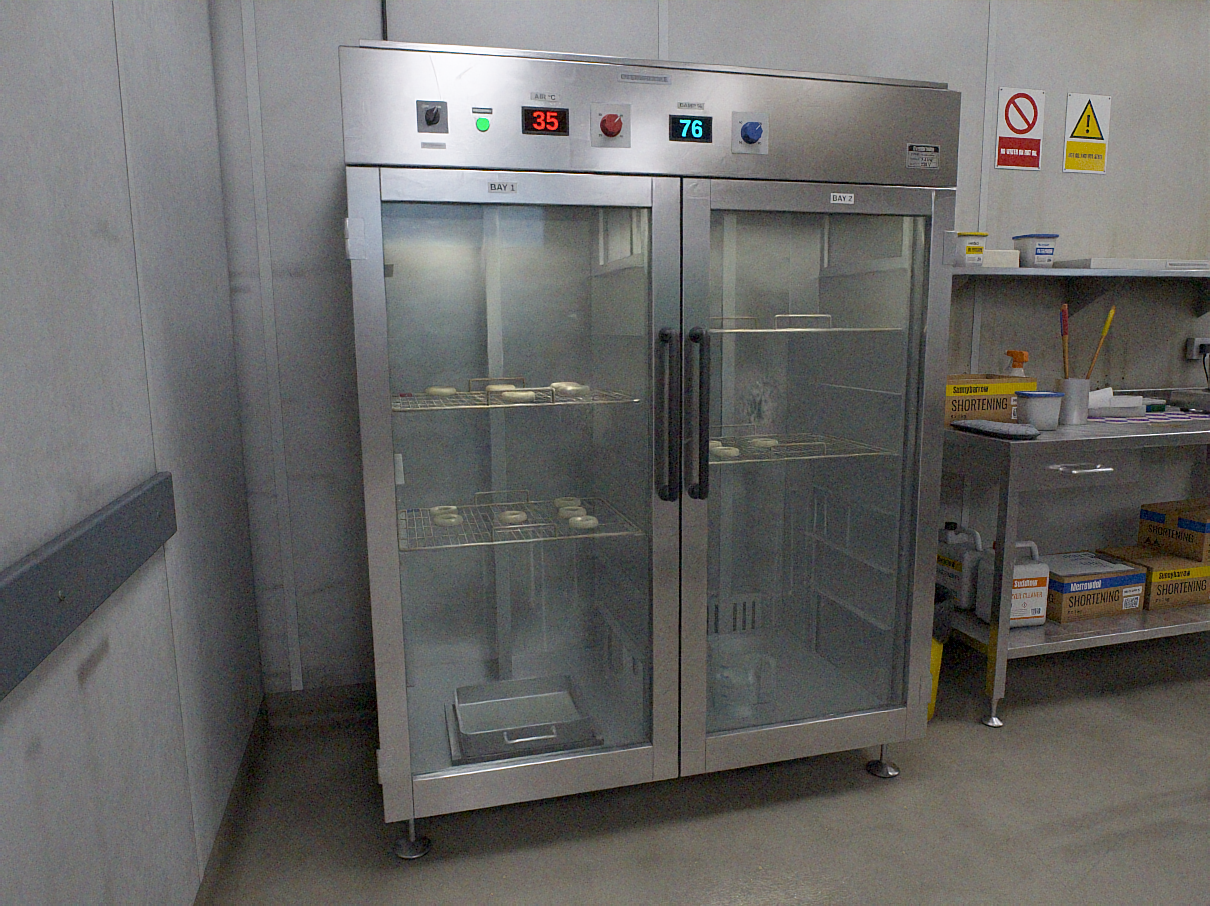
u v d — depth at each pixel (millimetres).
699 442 1810
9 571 895
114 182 1357
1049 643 2509
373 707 2612
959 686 2780
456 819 2062
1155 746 2362
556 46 2455
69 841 1039
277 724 2536
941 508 3060
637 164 1733
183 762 1588
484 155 1651
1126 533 3311
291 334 2389
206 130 2106
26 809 928
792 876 1832
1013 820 2023
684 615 1923
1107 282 2889
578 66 1672
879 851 1914
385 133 1597
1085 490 3223
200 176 2012
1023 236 2782
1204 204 3163
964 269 2622
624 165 1727
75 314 1160
